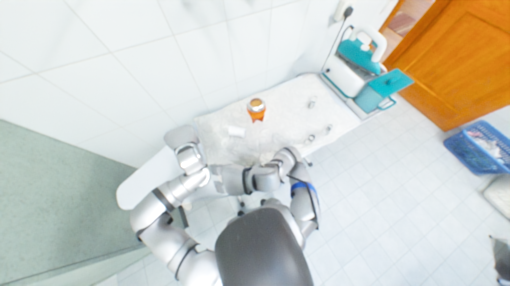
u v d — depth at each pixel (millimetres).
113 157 830
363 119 799
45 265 412
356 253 1265
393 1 910
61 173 558
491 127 1543
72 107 542
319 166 1577
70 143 646
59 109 527
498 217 1408
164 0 439
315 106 777
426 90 1756
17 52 384
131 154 880
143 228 329
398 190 1491
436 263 1248
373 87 676
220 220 1346
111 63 495
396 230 1344
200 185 382
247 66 781
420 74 1743
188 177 367
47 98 487
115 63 501
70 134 615
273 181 340
